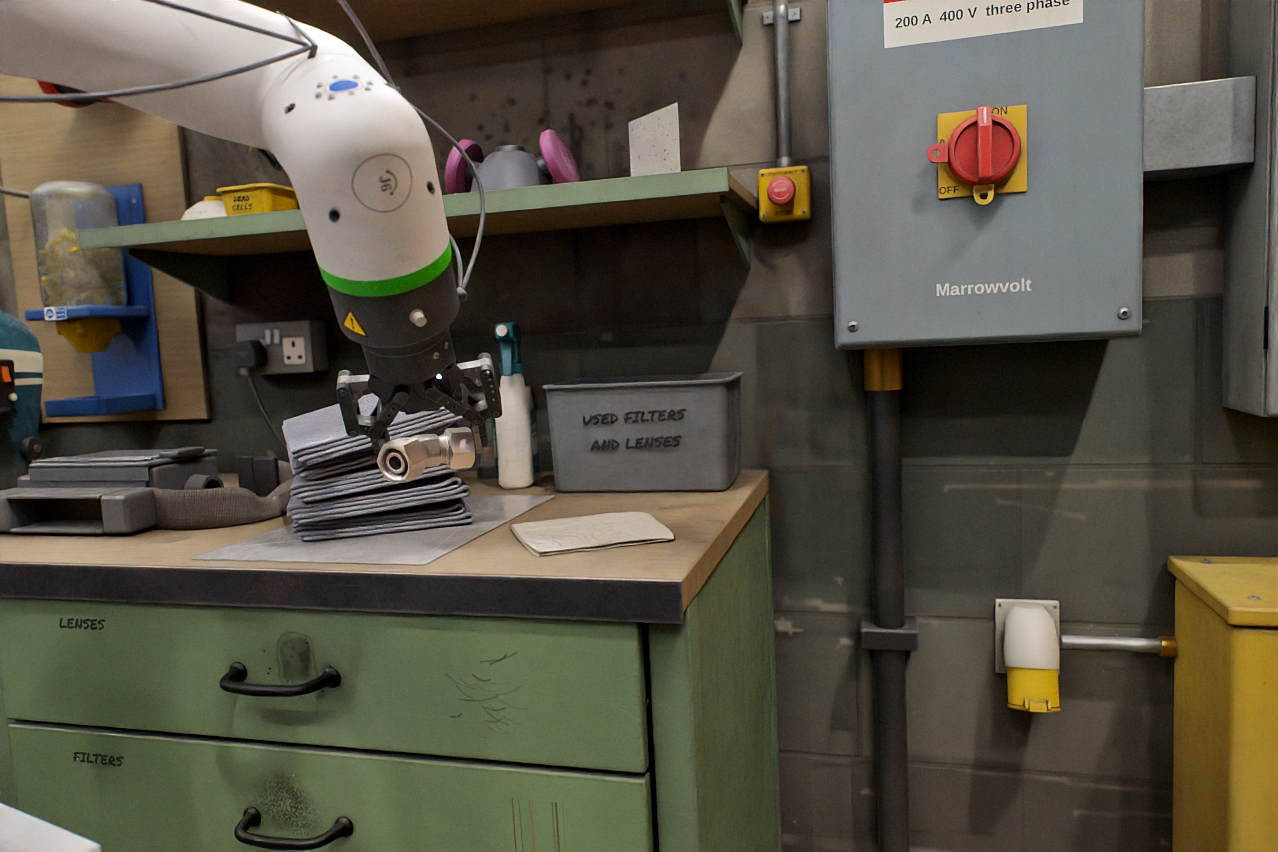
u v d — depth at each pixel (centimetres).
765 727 128.5
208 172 155.5
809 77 127.7
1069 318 106.8
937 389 127.8
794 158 129.5
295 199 131.6
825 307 130.6
